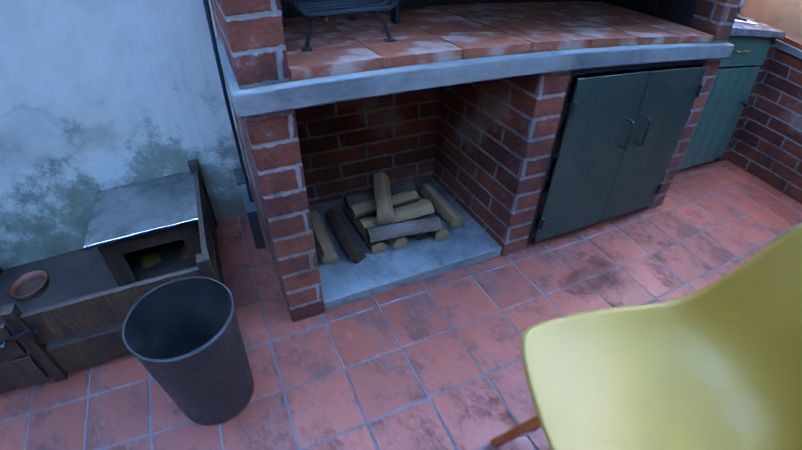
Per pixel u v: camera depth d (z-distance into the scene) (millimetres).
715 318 793
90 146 1497
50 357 1183
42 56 1251
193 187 1603
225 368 1042
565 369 785
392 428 1162
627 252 1757
